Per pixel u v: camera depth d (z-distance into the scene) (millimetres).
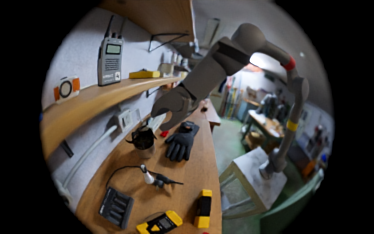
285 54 73
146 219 128
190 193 241
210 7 436
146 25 215
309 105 1320
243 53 101
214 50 119
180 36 344
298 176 627
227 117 3155
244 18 435
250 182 262
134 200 171
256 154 419
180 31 306
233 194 841
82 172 105
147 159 341
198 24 958
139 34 248
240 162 370
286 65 94
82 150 127
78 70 77
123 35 171
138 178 254
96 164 180
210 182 285
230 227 398
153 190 229
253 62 2060
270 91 2514
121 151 324
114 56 113
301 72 576
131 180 237
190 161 371
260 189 218
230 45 106
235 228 364
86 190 84
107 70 114
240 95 2864
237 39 96
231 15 486
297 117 129
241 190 879
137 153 331
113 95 91
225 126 2541
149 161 334
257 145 1564
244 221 420
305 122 1645
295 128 143
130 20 140
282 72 1417
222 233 342
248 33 78
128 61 276
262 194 193
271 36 468
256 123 1476
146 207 167
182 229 118
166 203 196
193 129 539
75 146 101
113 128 261
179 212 174
